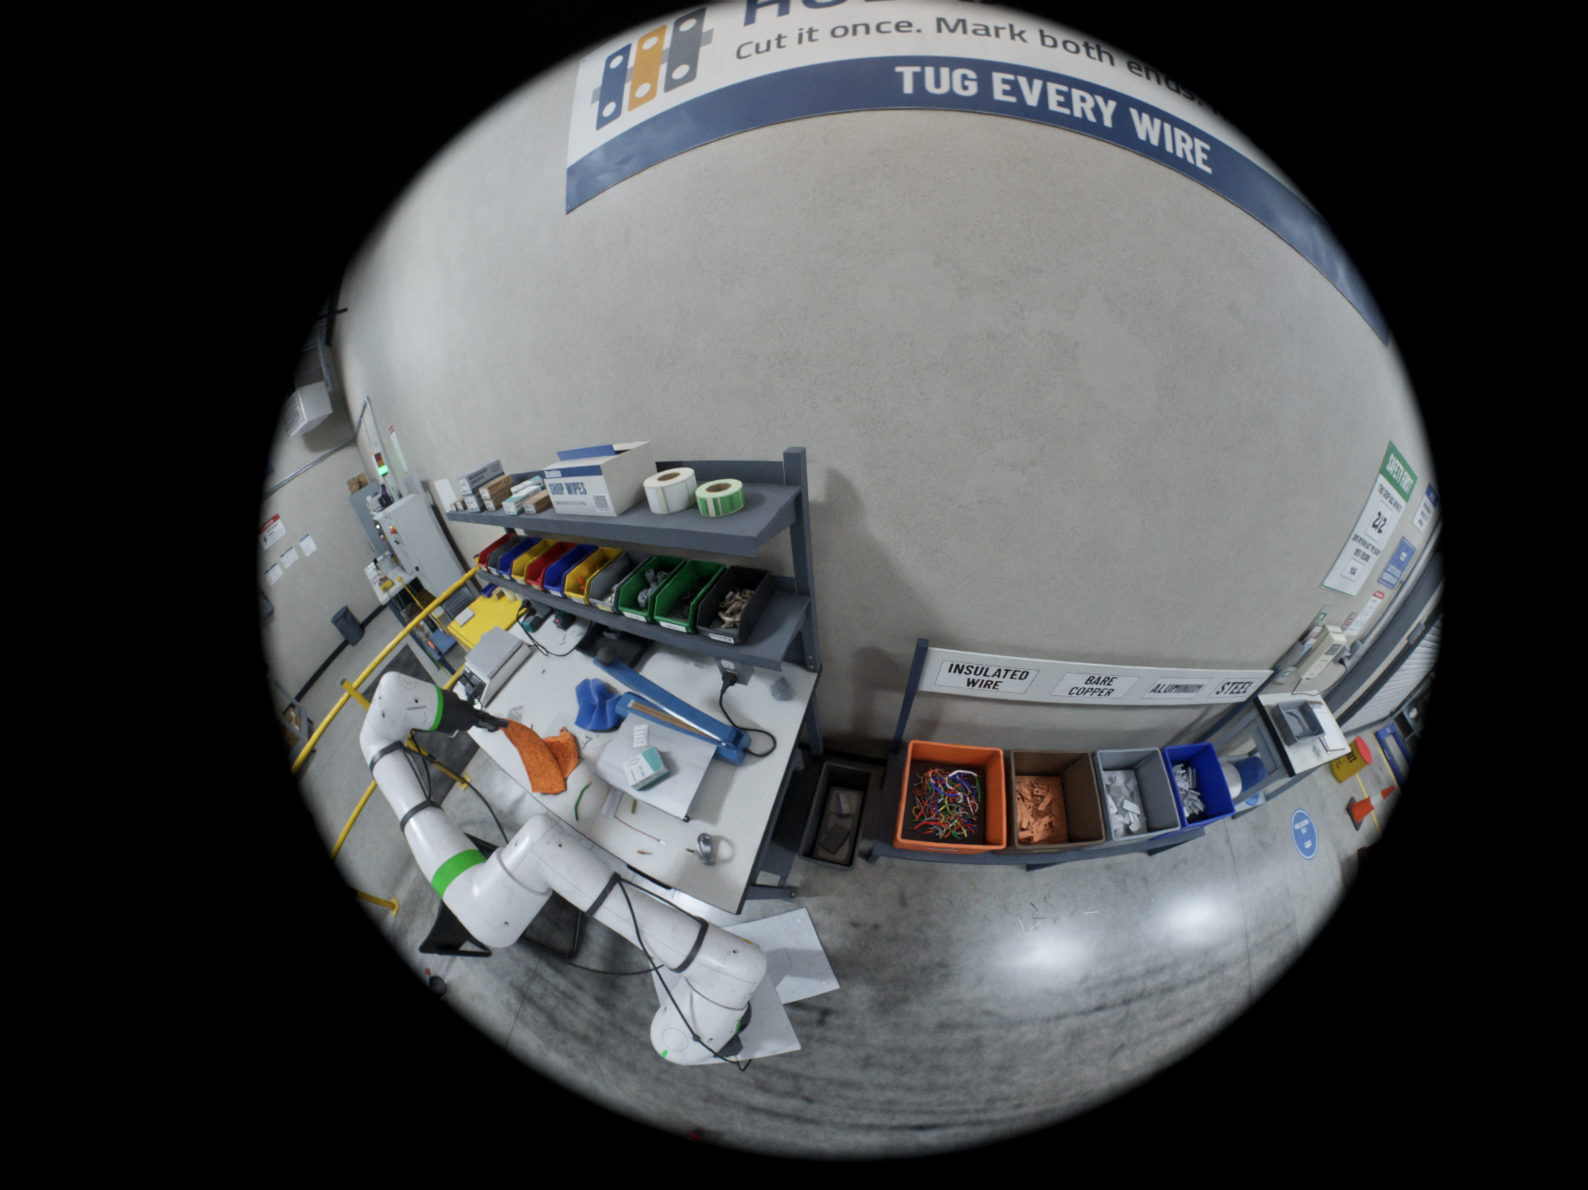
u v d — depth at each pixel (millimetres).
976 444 602
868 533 776
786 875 982
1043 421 541
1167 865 858
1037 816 951
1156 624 742
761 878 1084
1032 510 654
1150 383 427
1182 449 473
